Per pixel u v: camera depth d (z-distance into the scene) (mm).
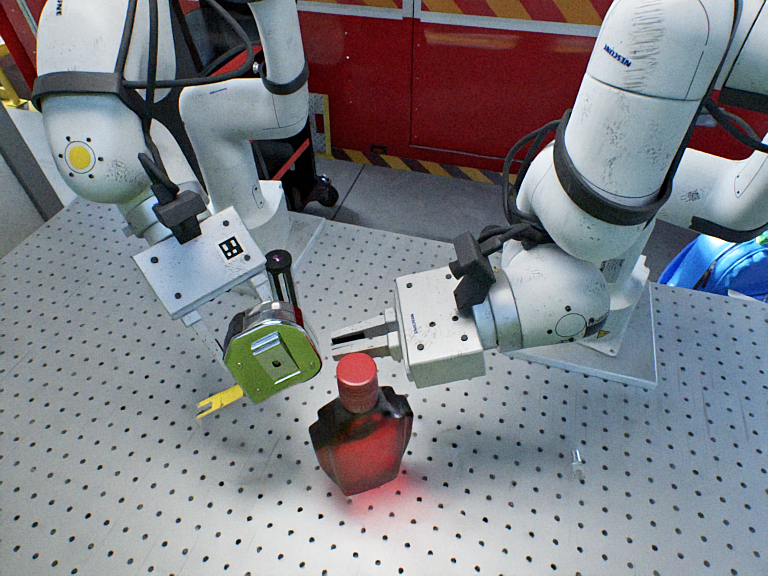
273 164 1794
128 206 455
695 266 1518
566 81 2139
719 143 2135
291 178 2090
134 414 655
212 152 694
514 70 2169
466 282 440
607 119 341
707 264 1476
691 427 631
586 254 391
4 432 641
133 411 658
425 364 426
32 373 703
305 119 687
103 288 816
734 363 697
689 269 1542
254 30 1531
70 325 763
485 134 2416
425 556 532
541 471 594
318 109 2392
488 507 567
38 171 1070
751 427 630
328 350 722
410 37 2202
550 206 397
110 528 557
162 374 698
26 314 780
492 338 443
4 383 692
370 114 2525
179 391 679
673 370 690
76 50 385
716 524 551
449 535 547
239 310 779
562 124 396
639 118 330
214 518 563
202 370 702
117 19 397
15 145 1011
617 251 387
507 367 698
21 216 1070
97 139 397
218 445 623
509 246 489
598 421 638
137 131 414
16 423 649
